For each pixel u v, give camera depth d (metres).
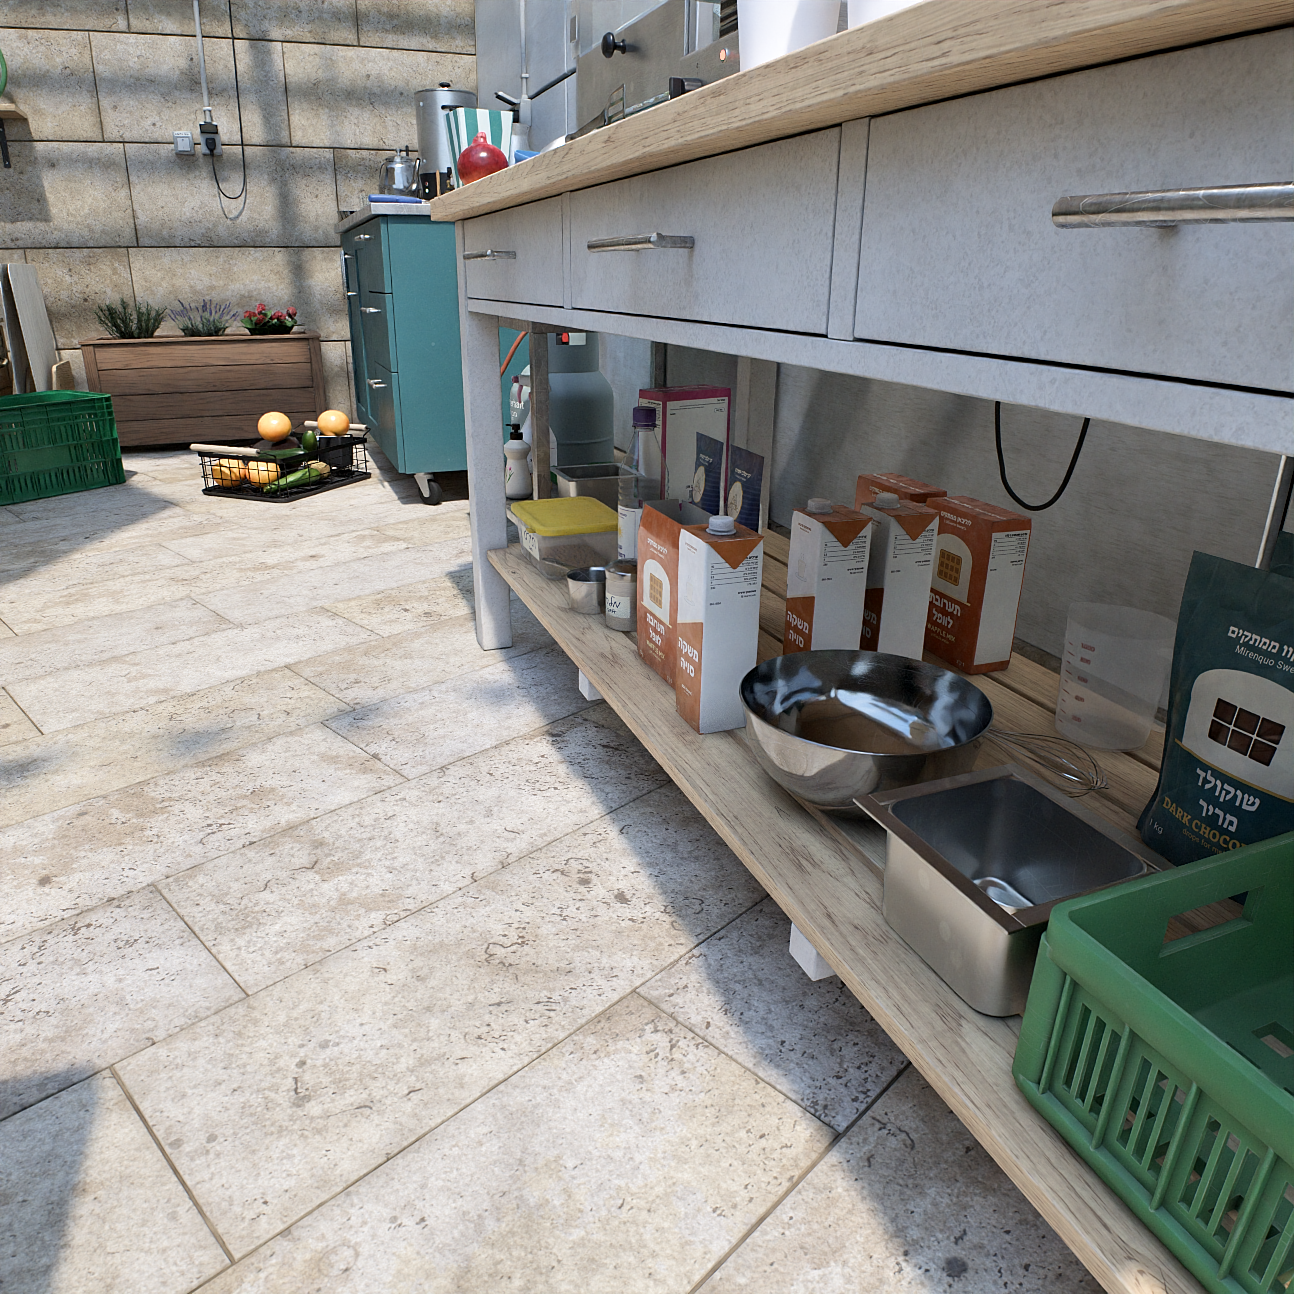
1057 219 0.359
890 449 1.669
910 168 0.498
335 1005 0.927
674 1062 0.866
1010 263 0.442
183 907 1.066
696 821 1.255
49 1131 0.775
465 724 1.517
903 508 1.119
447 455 2.883
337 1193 0.735
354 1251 0.686
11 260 3.659
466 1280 0.668
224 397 3.823
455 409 2.843
